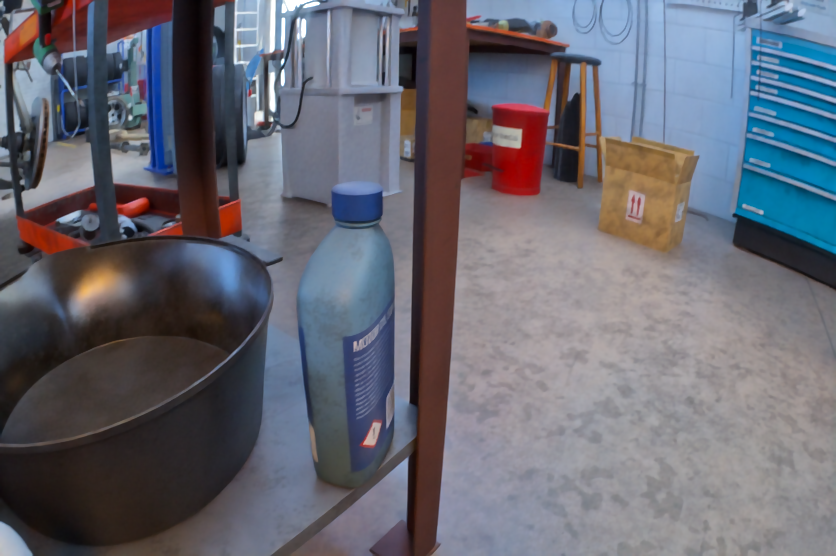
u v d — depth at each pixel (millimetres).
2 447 201
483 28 2373
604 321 1162
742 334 1080
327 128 1933
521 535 587
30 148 1382
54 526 258
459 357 1012
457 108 372
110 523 277
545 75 3106
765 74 1436
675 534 549
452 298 438
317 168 2037
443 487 677
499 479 690
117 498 271
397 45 2047
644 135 2578
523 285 1357
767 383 864
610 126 2772
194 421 310
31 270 473
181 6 567
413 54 4145
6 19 880
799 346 999
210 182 676
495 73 3496
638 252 1653
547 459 727
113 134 4836
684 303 1260
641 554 529
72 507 251
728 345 1032
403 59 4427
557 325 1144
